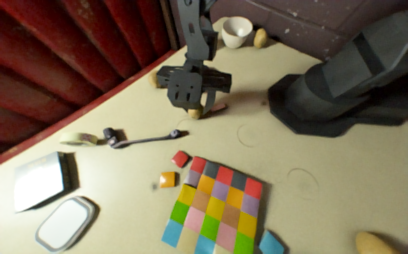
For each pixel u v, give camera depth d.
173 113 0.367
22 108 0.591
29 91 0.572
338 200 0.286
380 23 0.233
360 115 0.344
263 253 0.251
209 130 0.347
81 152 0.323
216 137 0.339
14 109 0.583
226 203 0.265
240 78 0.420
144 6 0.675
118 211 0.275
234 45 0.454
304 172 0.306
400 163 0.318
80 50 0.595
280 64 0.442
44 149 0.327
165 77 0.241
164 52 0.910
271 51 0.467
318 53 0.451
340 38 0.402
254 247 0.254
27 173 0.287
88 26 0.574
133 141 0.317
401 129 0.350
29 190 0.275
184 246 0.239
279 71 0.430
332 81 0.294
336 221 0.273
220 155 0.320
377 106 0.312
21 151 0.627
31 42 0.506
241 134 0.342
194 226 0.249
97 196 0.286
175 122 0.356
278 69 0.434
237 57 0.457
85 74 0.664
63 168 0.297
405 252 0.260
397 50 0.211
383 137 0.342
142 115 0.364
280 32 0.477
